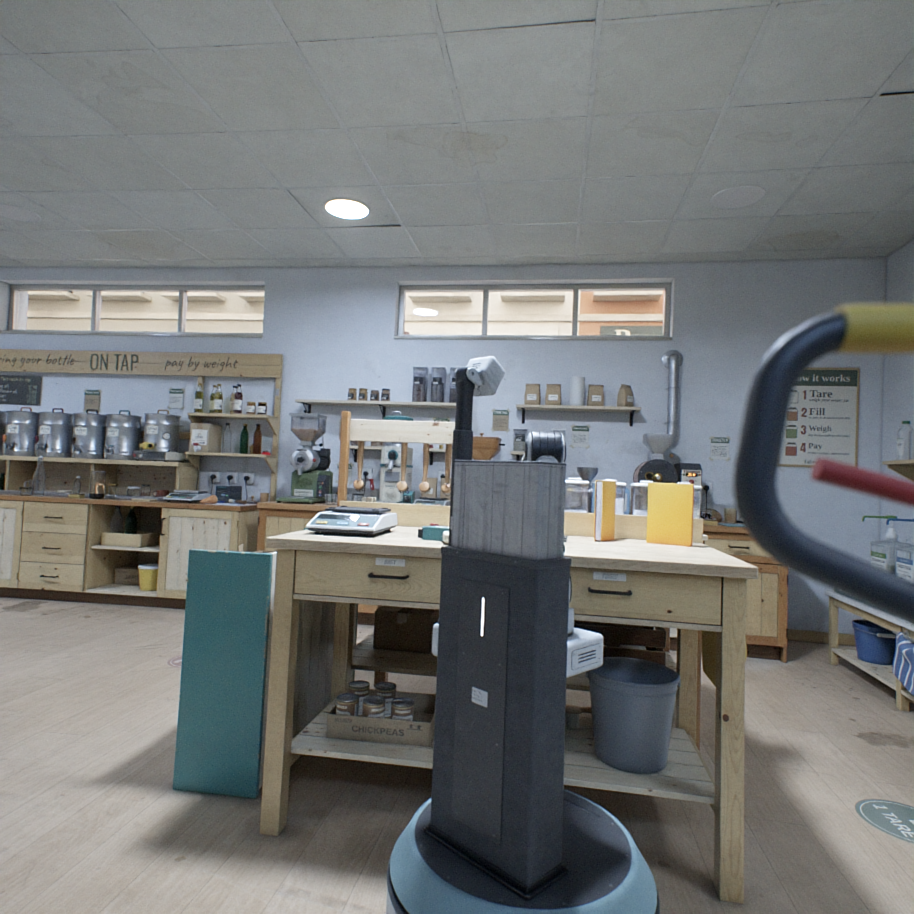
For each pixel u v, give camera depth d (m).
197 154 3.473
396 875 1.388
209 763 2.107
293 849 1.815
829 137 3.075
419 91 2.812
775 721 2.971
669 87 2.723
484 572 1.382
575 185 3.626
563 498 1.367
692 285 4.780
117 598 4.822
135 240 4.849
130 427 5.190
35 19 2.512
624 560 1.723
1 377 5.657
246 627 2.106
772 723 2.944
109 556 5.042
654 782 1.822
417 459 5.057
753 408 0.430
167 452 5.069
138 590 4.840
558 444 1.589
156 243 4.889
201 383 5.319
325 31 2.470
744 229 4.163
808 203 3.769
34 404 5.598
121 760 2.321
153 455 5.070
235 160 3.516
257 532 4.914
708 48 2.483
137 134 3.303
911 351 0.422
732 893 1.679
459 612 1.430
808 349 0.422
